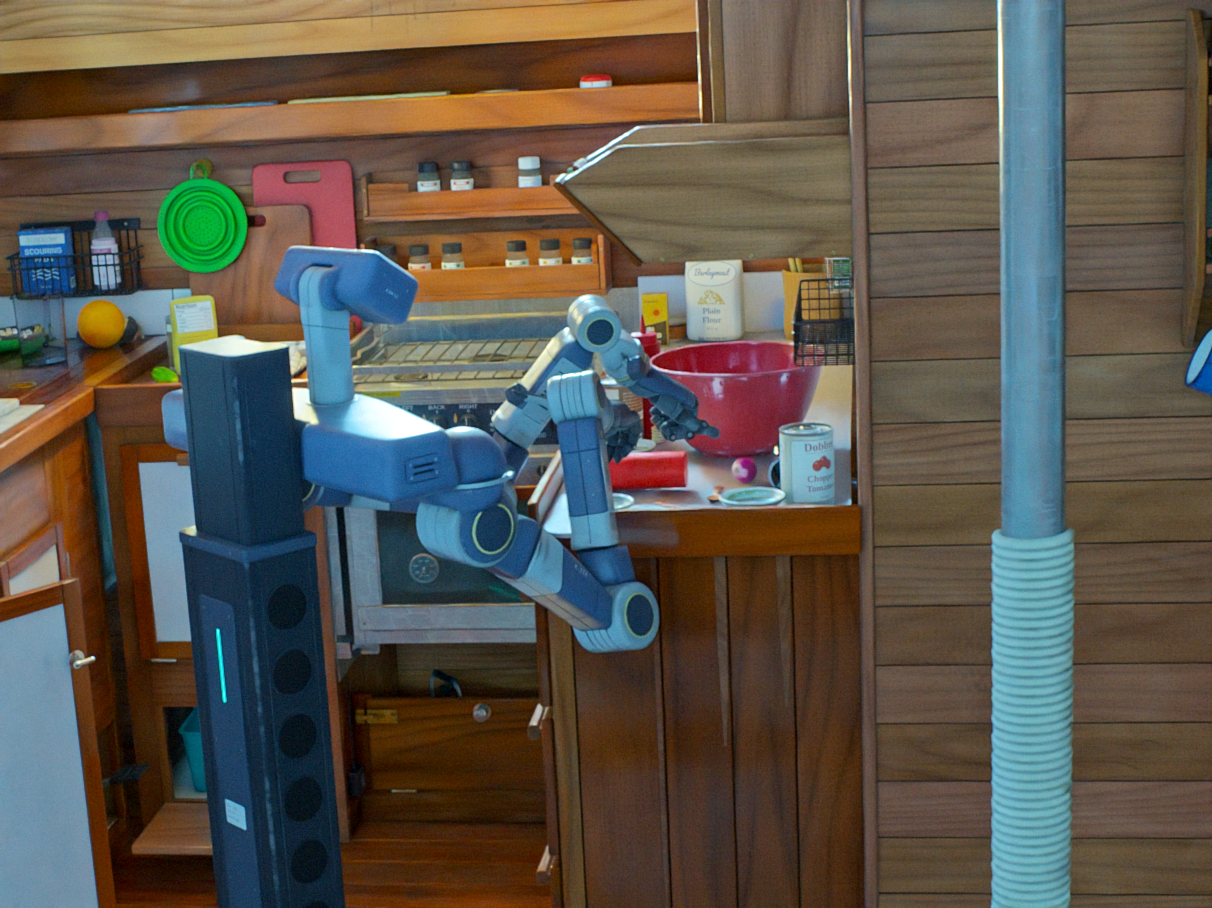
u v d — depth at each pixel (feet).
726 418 11.669
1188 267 9.650
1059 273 4.440
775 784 10.832
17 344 15.965
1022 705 4.656
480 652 16.496
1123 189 9.801
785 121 10.905
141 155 15.971
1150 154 9.741
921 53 9.808
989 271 10.001
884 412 10.255
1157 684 10.354
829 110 10.894
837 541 10.378
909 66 9.832
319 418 9.409
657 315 15.049
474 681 16.565
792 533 10.407
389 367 14.217
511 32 14.736
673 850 11.020
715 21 10.881
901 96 9.872
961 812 10.691
